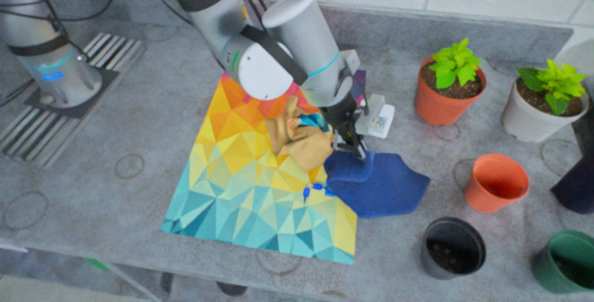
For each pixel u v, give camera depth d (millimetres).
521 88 895
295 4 580
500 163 813
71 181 883
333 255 771
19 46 815
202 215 827
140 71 1107
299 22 585
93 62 1072
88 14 1257
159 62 1129
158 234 803
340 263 762
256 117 995
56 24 849
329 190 849
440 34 1086
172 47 1170
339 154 866
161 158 920
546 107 857
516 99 872
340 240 790
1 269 1435
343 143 740
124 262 785
